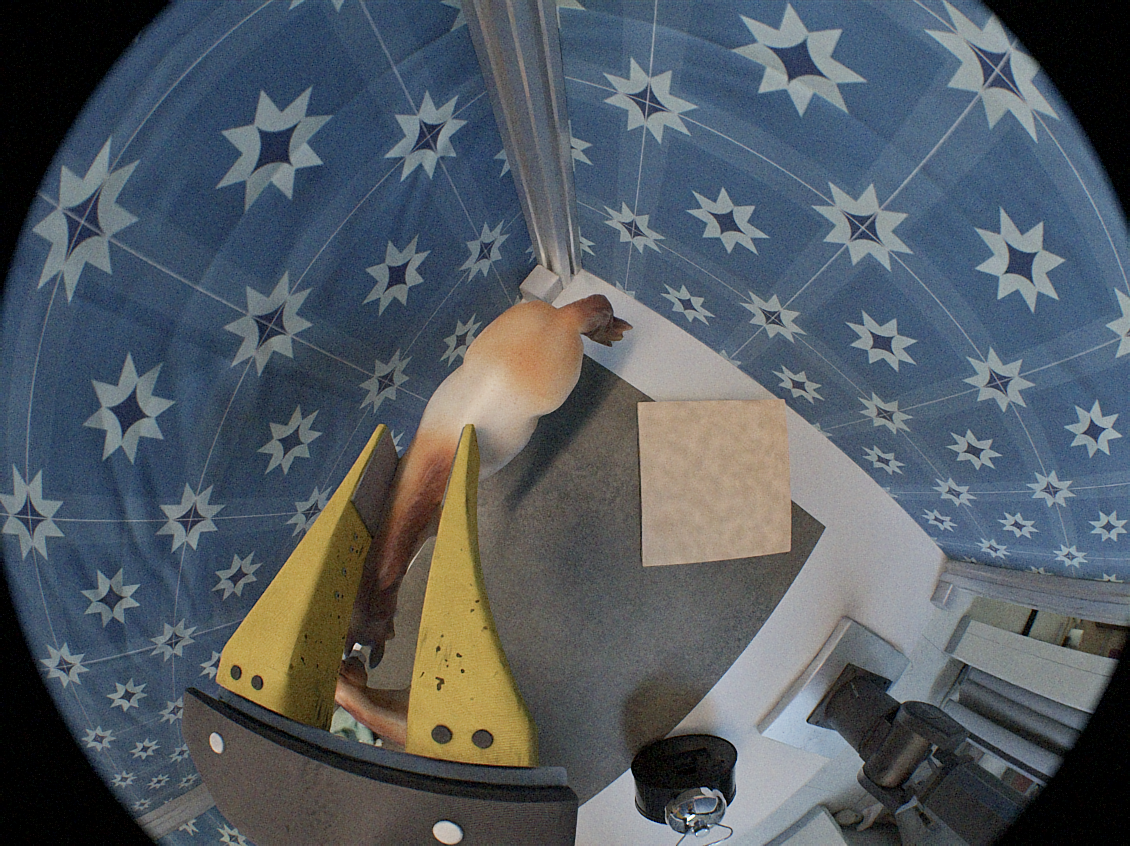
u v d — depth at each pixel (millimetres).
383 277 184
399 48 85
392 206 155
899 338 158
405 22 74
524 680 315
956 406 152
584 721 306
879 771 145
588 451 338
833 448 326
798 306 207
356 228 145
